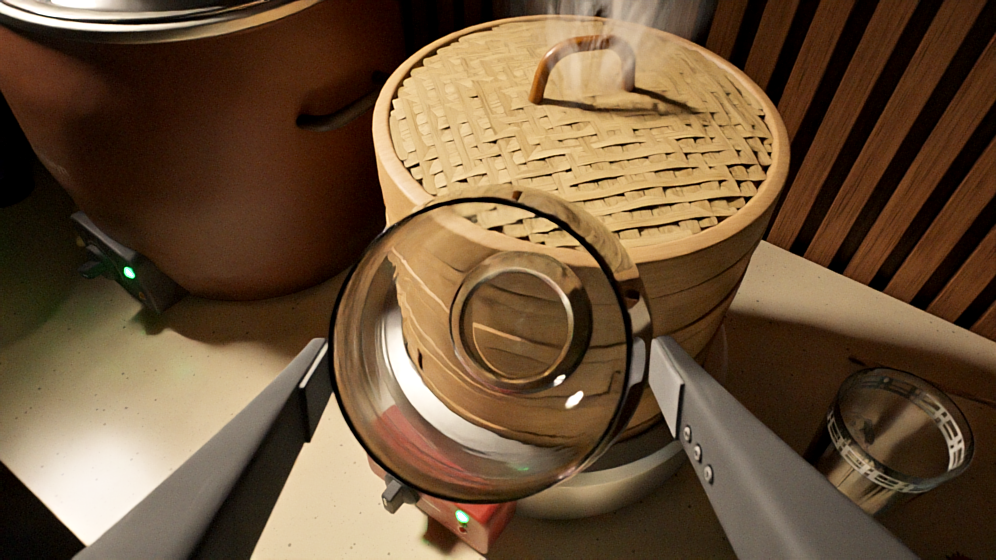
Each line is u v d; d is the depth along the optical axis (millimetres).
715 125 397
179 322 657
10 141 790
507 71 422
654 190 357
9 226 738
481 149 375
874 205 672
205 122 472
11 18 438
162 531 89
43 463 557
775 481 99
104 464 558
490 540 484
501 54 438
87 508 533
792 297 699
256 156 503
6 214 751
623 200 353
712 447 115
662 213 351
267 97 479
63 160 510
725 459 109
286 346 641
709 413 119
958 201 607
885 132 607
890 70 588
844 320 680
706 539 529
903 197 634
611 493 493
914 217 640
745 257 382
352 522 530
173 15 432
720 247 347
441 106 403
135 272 585
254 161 505
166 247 565
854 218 676
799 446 585
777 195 368
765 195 365
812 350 654
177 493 97
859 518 90
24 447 566
